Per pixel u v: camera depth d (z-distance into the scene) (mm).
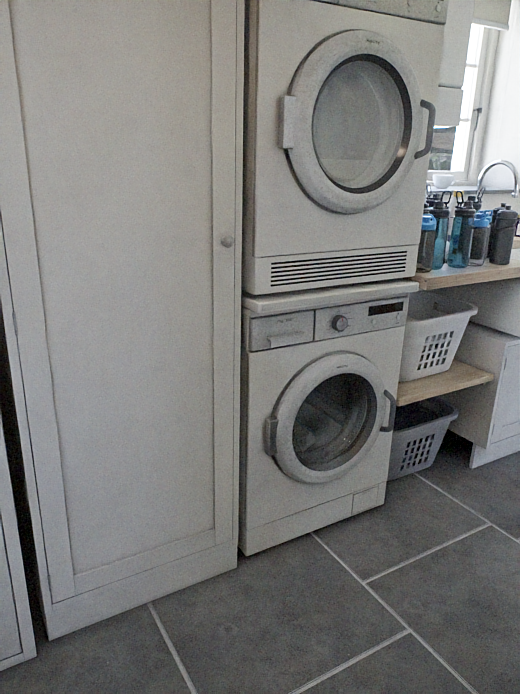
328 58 1320
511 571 1769
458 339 2144
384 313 1760
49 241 1177
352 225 1567
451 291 2365
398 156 1541
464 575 1747
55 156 1133
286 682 1378
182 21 1178
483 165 2923
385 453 1983
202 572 1686
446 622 1568
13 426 1395
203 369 1470
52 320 1231
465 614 1598
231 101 1278
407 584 1705
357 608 1610
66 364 1277
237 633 1516
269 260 1463
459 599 1652
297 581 1706
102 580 1502
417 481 2250
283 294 1557
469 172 2936
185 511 1584
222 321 1445
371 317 1737
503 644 1502
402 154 1538
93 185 1188
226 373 1501
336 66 1346
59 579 1432
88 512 1425
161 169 1251
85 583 1477
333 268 1582
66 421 1319
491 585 1709
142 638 1493
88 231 1212
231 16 1219
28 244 1151
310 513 1878
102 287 1265
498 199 2712
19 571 1333
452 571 1763
